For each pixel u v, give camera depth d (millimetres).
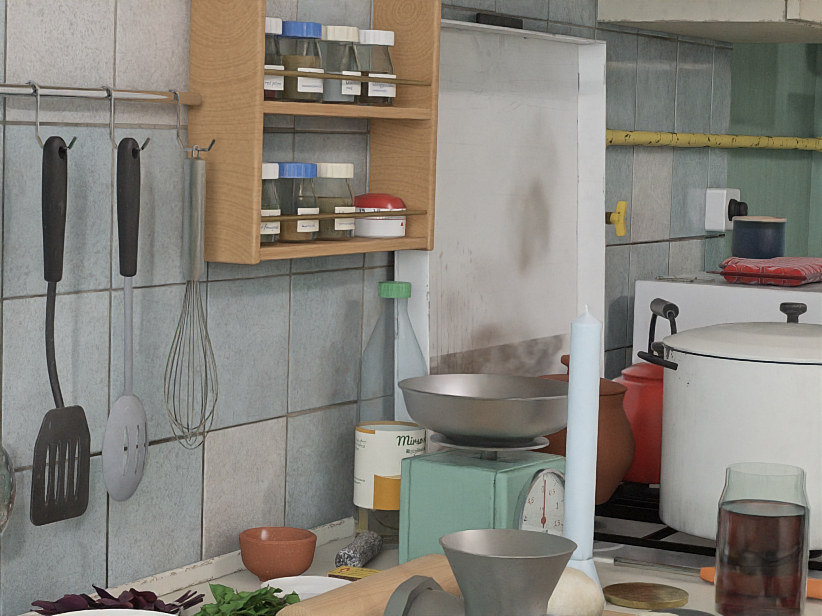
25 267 1725
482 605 1367
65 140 1760
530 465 2011
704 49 3100
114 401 1849
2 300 1703
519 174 2534
